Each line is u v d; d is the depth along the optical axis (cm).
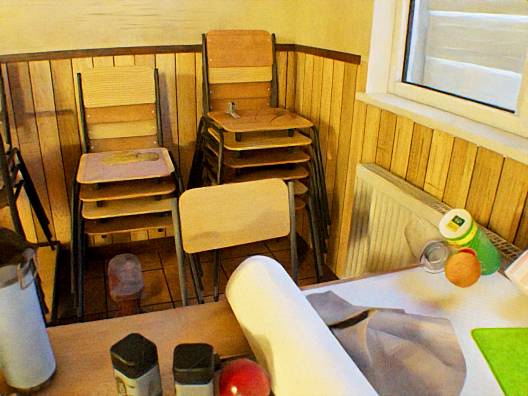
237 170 187.1
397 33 157.5
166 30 200.6
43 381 61.3
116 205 175.9
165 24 199.4
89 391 62.6
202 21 203.9
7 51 182.4
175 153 226.7
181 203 115.6
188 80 213.6
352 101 177.8
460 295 85.8
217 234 120.8
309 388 53.8
